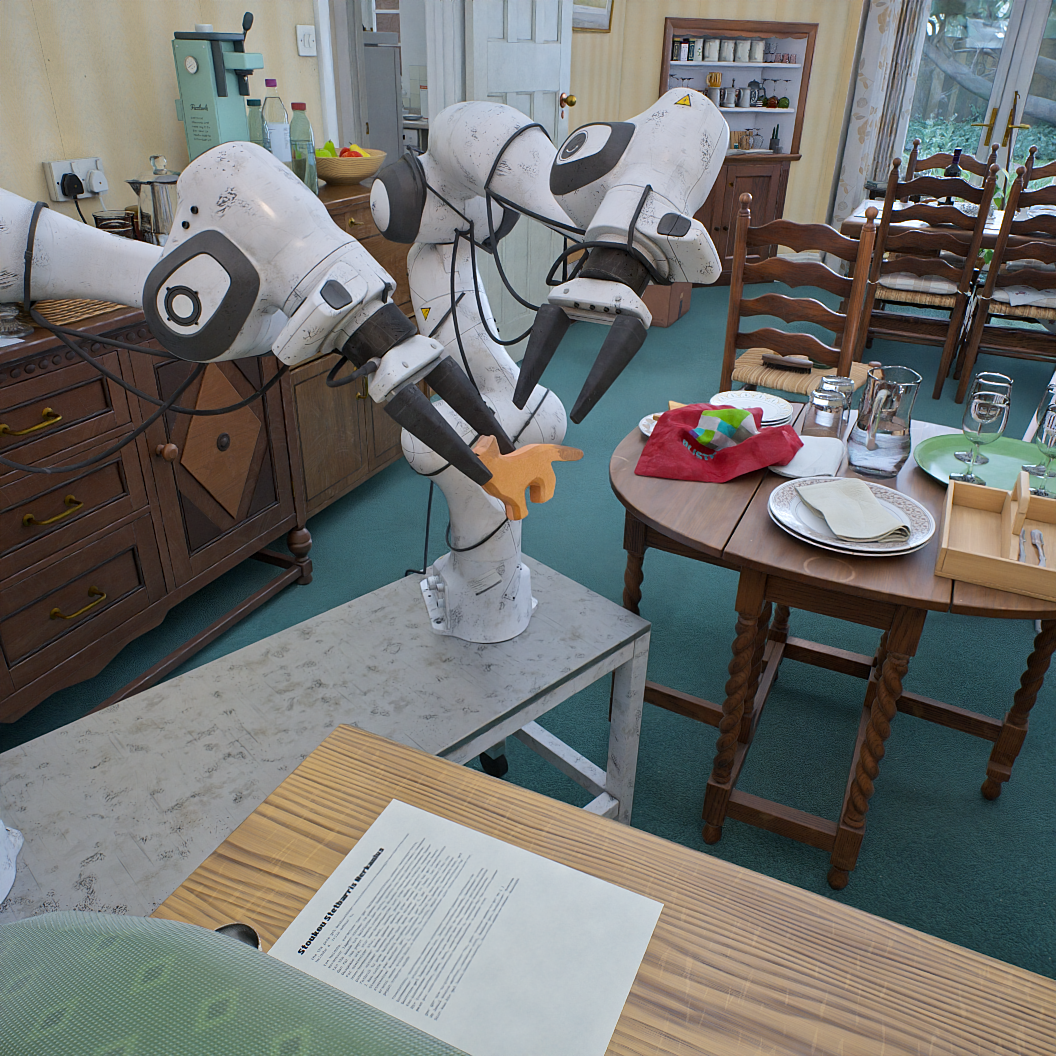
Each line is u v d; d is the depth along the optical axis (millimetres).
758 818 1709
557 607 1495
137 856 1020
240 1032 385
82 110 2174
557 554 2817
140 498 1975
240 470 2256
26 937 460
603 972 761
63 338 801
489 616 1388
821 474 1621
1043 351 3921
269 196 703
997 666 2353
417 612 1472
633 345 791
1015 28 5991
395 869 851
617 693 1525
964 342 4339
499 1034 711
